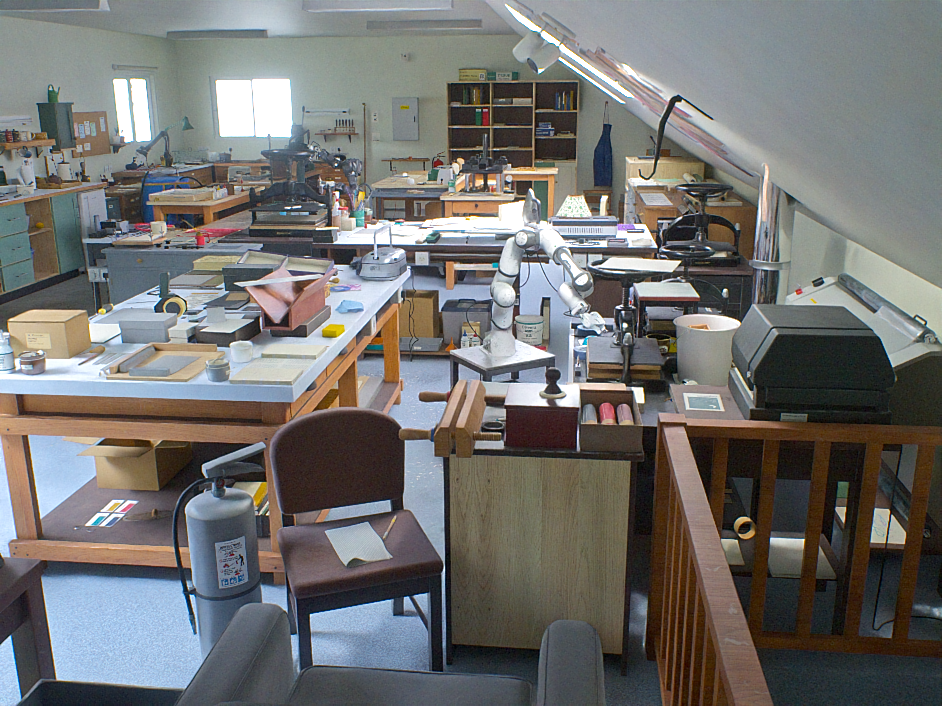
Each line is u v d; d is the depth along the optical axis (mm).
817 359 2786
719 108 2583
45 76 9709
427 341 6453
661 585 2887
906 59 822
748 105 2022
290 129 12858
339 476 2982
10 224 8089
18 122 9194
